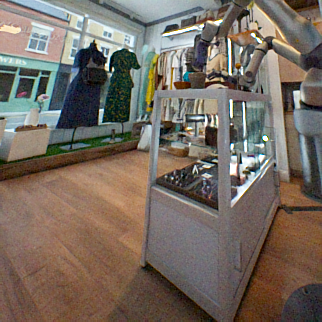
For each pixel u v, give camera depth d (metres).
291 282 0.796
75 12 3.075
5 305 0.689
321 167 0.631
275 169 1.421
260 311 0.684
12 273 0.815
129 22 4.017
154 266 0.813
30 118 2.162
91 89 2.569
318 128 0.506
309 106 0.558
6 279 0.788
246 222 0.831
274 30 2.210
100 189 1.587
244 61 1.935
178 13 3.827
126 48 3.246
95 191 1.552
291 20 0.577
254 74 1.025
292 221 1.204
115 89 2.943
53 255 0.912
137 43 4.152
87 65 2.530
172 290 0.754
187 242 0.750
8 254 0.914
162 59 3.029
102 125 3.232
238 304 0.667
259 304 0.707
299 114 0.550
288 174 1.798
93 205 1.347
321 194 1.470
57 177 1.814
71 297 0.721
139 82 4.077
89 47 2.727
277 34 2.188
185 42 3.610
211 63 2.106
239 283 0.706
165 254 0.798
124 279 0.797
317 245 1.005
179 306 0.696
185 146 2.640
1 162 1.838
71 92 2.435
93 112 2.540
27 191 1.532
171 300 0.716
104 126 3.262
